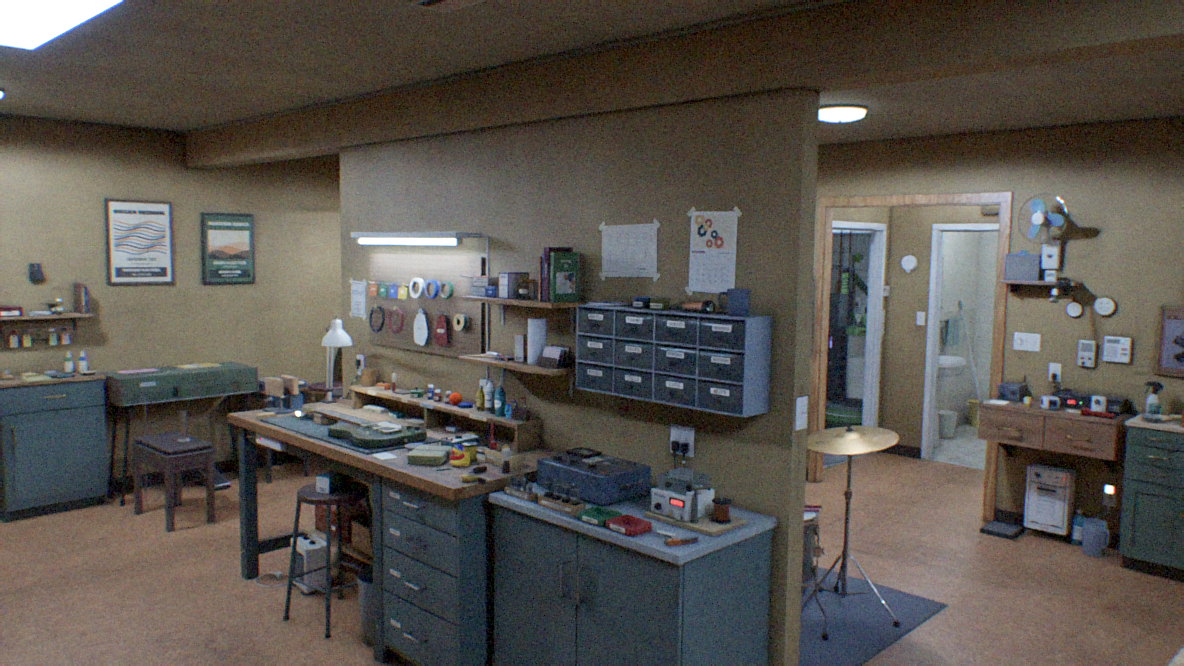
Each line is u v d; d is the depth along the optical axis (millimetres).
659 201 3423
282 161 7053
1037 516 5597
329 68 4068
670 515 3035
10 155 5728
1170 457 4865
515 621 3337
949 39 2570
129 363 6345
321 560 4558
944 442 8418
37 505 5720
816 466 6869
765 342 3074
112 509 5930
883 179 6348
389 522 3702
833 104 4851
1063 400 5478
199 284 6658
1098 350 5437
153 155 6354
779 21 2961
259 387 6639
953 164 5992
